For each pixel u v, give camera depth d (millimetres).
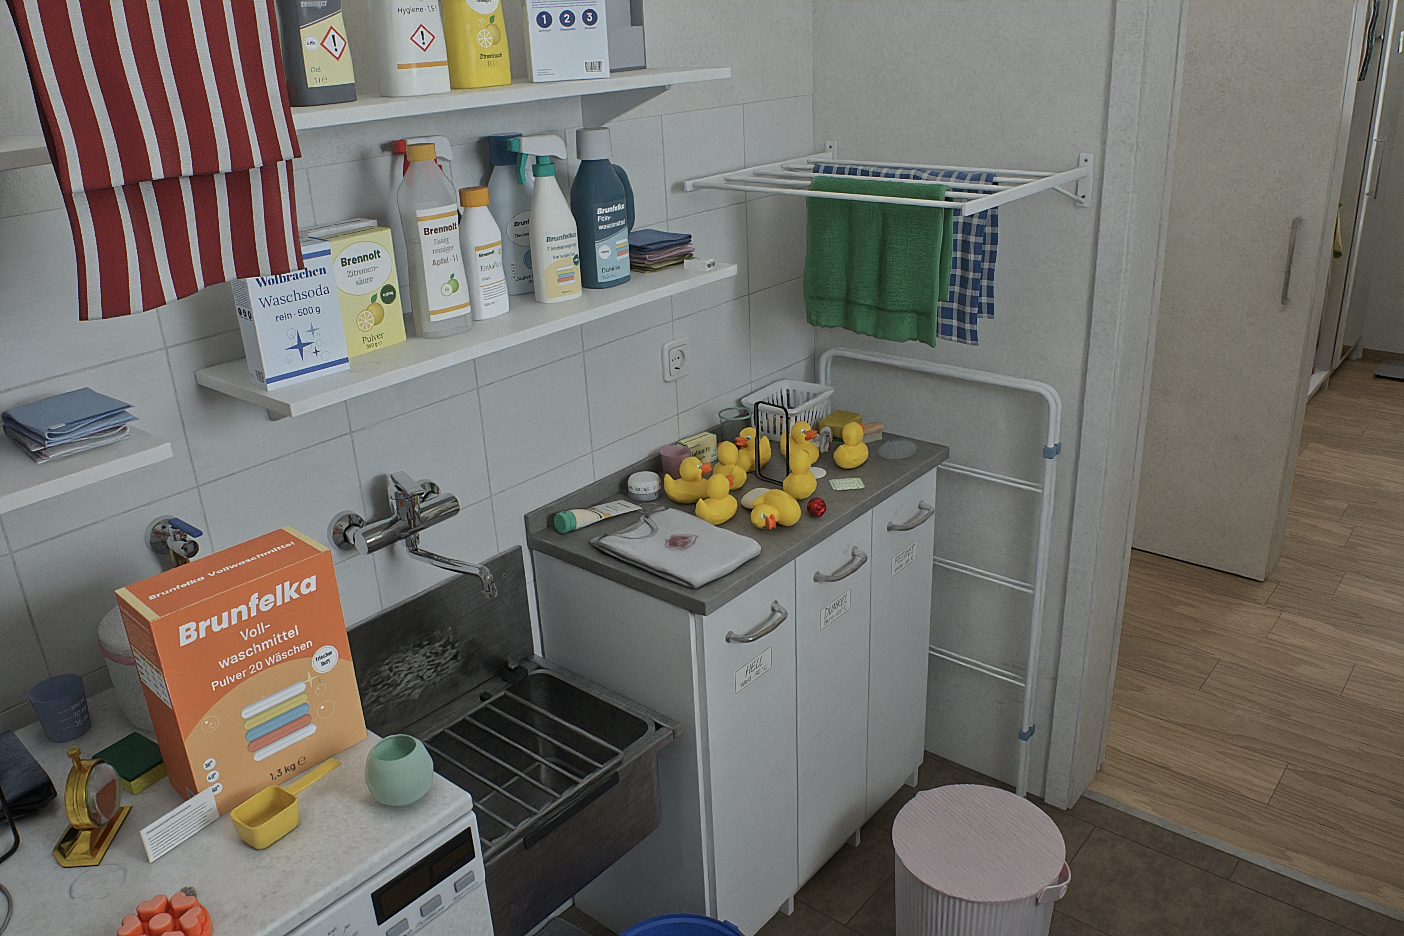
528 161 1821
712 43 2105
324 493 1655
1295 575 3513
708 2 2071
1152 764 2681
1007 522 2415
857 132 2347
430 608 1848
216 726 1128
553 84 1519
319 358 1391
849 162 2264
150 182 925
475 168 1741
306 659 1190
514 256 1745
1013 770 2622
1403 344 5411
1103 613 2400
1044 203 2128
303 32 1320
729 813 1975
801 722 2107
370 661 1773
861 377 2548
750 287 2364
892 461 2241
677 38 2028
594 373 2052
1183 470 3533
